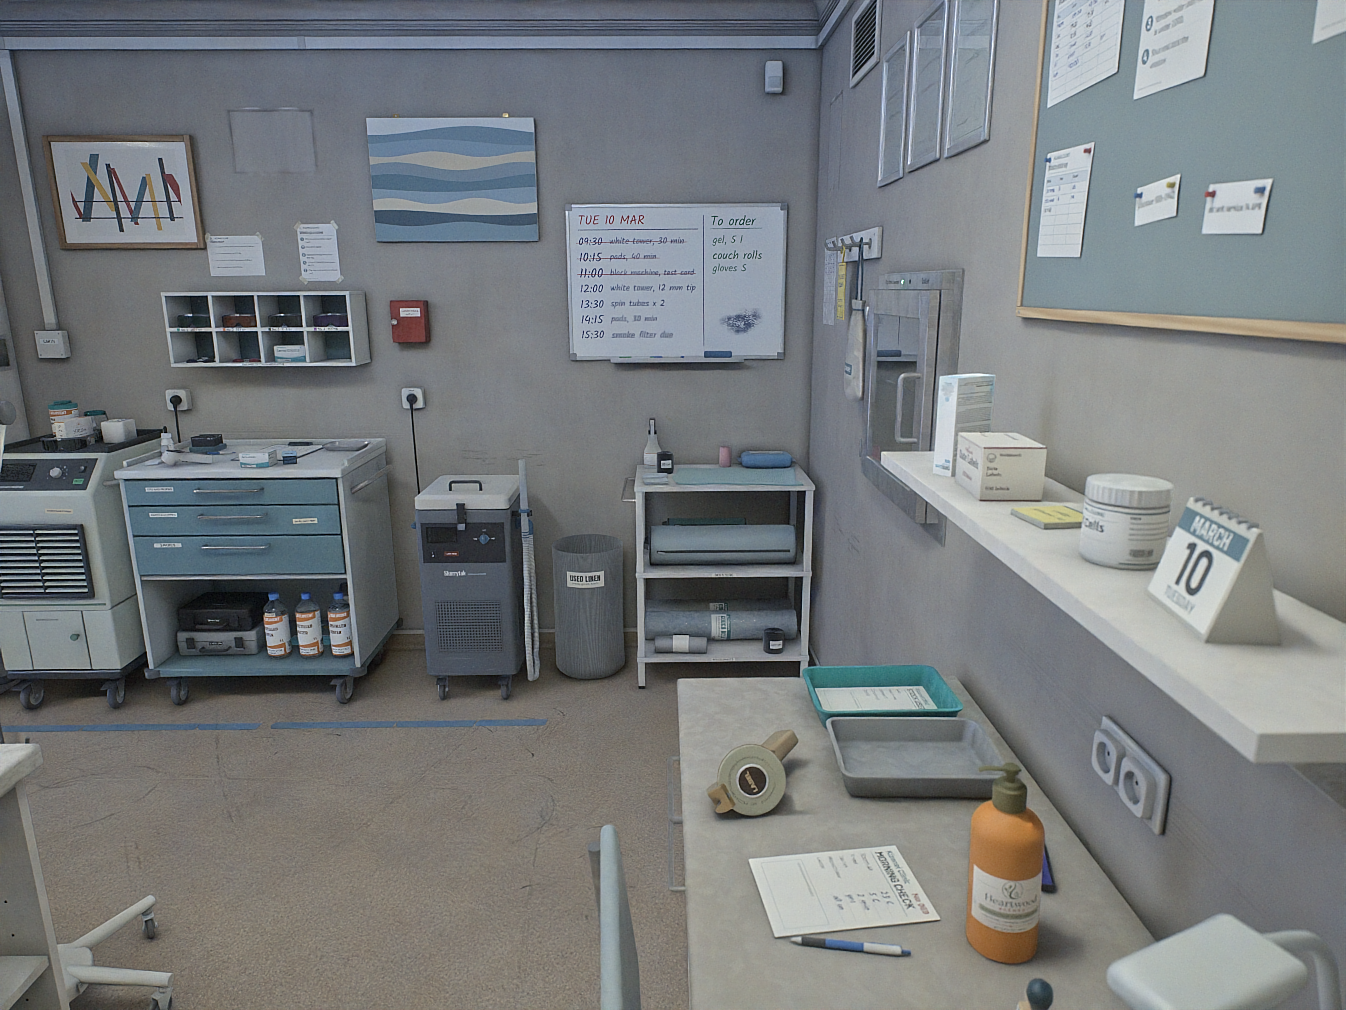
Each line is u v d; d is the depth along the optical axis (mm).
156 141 3236
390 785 2712
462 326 3431
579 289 3393
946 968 1002
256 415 3503
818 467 3354
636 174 3307
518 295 3406
